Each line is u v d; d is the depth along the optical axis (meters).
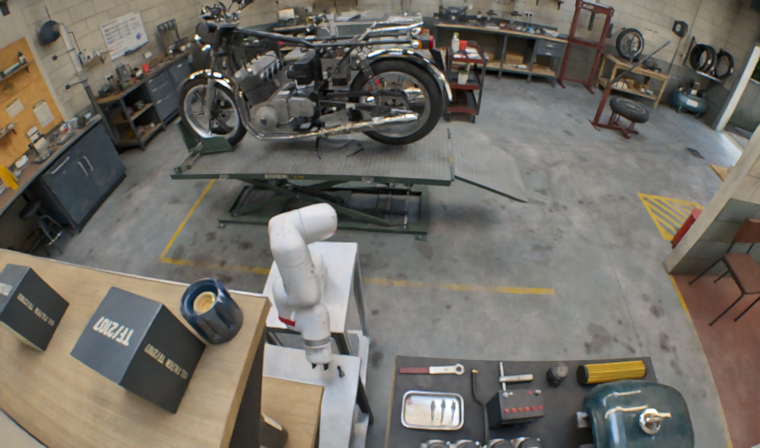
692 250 2.002
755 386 1.460
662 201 2.908
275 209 2.775
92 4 2.550
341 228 2.584
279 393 0.518
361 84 1.904
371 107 1.948
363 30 4.646
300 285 0.707
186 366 0.239
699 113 4.773
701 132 4.413
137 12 3.371
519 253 2.421
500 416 0.784
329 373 0.934
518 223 2.644
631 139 3.844
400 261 2.377
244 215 2.670
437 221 2.657
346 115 1.979
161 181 3.160
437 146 2.309
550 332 1.959
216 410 0.228
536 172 3.157
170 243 2.506
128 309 0.204
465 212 2.732
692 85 4.505
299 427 0.479
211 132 2.282
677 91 4.698
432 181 2.053
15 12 1.544
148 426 0.210
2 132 1.798
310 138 2.413
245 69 1.768
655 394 0.670
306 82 1.807
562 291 2.173
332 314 1.053
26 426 0.179
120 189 3.112
